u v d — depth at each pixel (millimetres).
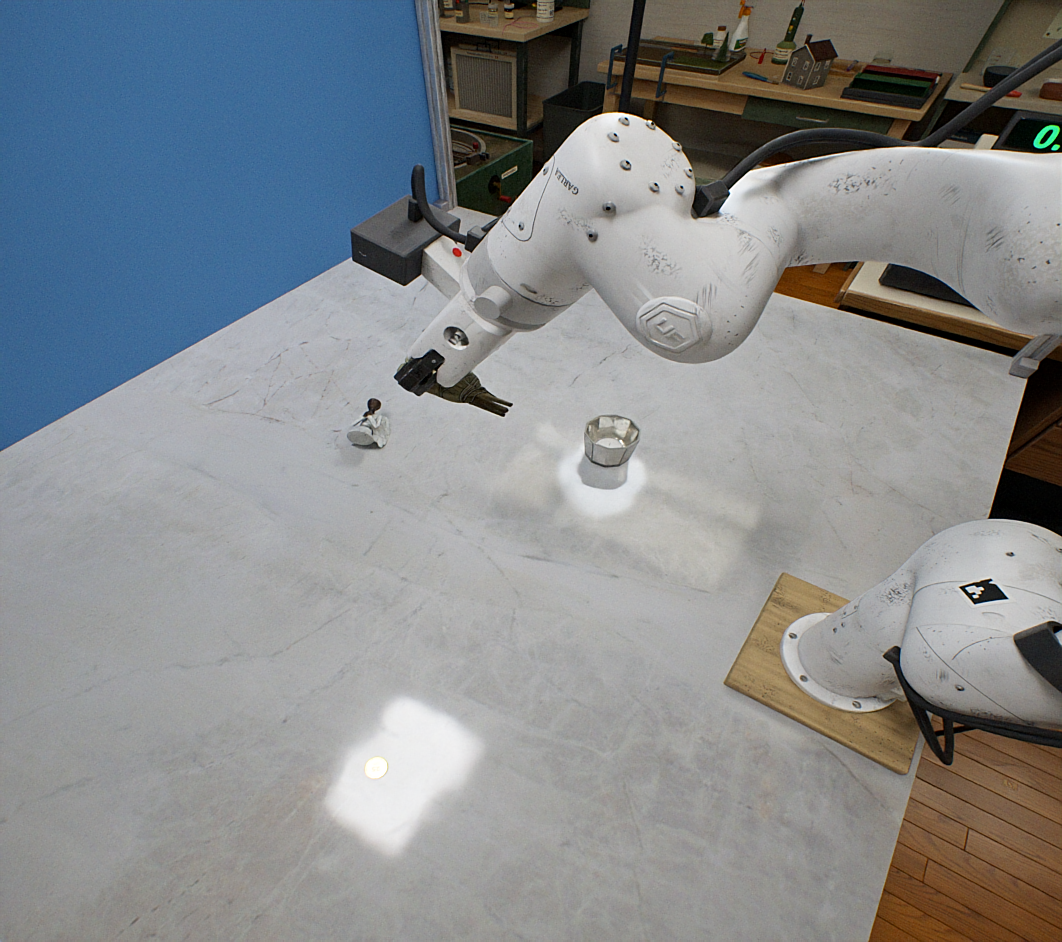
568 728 619
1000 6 2180
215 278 1033
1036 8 2124
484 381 992
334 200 1152
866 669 545
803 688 624
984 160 245
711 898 522
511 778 588
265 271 1110
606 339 1065
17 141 718
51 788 587
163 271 951
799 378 987
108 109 776
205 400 968
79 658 676
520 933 507
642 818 563
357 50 1021
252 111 930
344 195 1165
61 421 939
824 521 792
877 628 505
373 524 798
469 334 396
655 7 2731
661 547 768
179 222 930
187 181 907
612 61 2439
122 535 790
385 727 622
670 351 317
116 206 845
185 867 542
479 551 767
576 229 296
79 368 925
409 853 547
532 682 652
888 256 328
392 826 562
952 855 1241
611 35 2916
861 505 809
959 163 258
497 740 612
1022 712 354
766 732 614
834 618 583
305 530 792
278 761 601
